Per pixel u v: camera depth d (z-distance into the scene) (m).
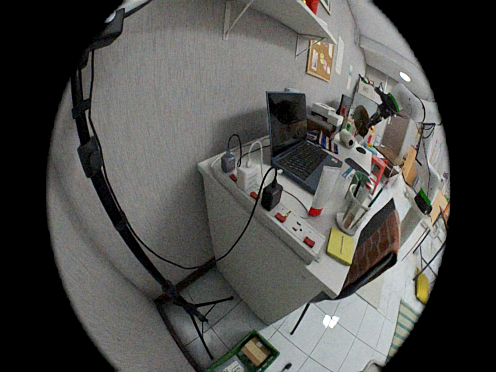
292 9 0.294
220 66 0.423
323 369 0.465
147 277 0.581
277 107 0.482
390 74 2.079
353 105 2.315
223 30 0.344
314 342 0.628
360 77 2.310
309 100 0.978
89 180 0.248
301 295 0.351
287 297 0.412
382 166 1.522
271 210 0.345
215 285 0.909
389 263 0.251
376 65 2.285
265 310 0.620
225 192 0.429
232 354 0.585
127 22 0.133
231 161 0.419
